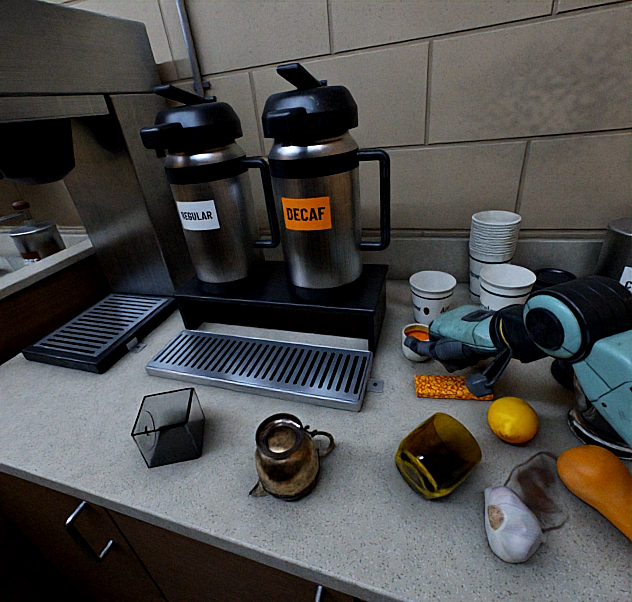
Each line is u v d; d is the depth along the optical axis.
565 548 0.378
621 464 0.391
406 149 0.804
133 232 0.878
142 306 0.913
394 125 0.788
